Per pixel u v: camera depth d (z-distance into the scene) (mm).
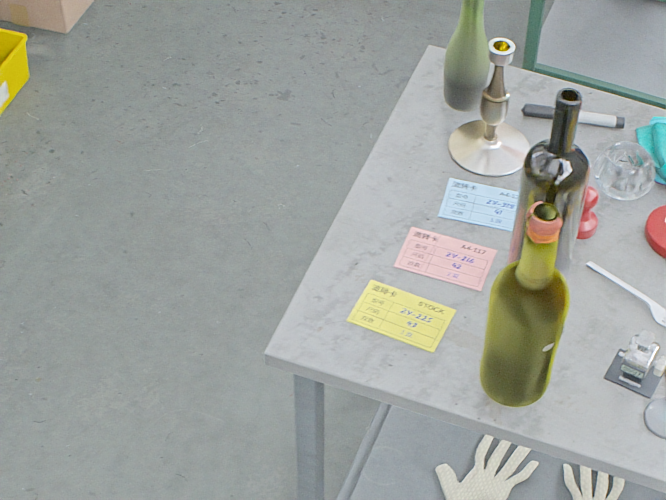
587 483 2083
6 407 2429
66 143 2787
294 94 2852
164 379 2455
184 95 2858
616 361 1527
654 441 1474
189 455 2368
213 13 3008
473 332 1556
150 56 2931
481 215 1650
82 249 2626
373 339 1553
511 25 2974
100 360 2481
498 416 1494
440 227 1643
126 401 2431
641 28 2673
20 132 2810
